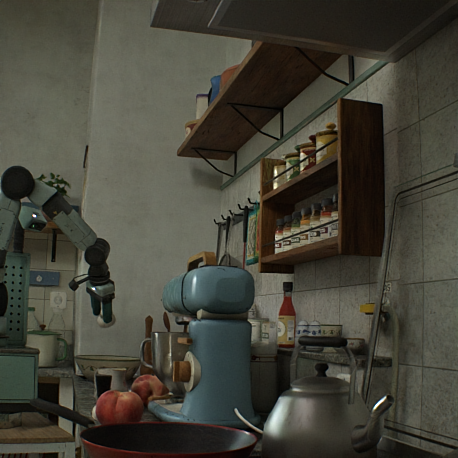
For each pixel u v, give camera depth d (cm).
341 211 124.7
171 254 257.6
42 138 322.5
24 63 324.8
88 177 252.9
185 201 262.0
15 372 178.0
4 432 169.7
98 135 256.0
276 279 190.3
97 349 244.9
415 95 117.6
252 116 203.5
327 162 133.2
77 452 203.4
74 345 312.9
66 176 323.4
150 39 267.1
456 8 100.4
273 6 102.7
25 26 327.3
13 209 182.0
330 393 94.2
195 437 102.7
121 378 150.9
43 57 327.9
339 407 92.0
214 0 102.4
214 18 107.7
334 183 150.7
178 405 137.6
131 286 251.7
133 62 263.8
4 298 184.1
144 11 268.1
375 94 134.0
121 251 252.5
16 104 321.0
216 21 108.9
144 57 265.4
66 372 253.3
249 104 192.1
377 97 133.1
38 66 326.6
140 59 264.8
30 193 183.5
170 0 102.5
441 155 108.2
